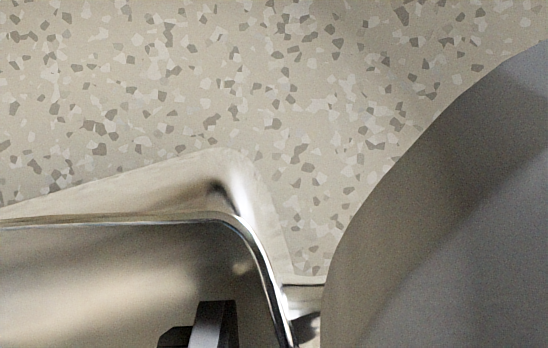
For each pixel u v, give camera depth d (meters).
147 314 0.265
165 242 0.258
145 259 0.261
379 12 0.246
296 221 0.258
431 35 0.245
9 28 0.260
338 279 0.052
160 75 0.256
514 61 0.052
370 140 0.252
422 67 0.247
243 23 0.251
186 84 0.256
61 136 0.263
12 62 0.261
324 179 0.255
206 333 0.220
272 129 0.255
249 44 0.252
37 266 0.262
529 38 0.242
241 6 0.251
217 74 0.254
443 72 0.246
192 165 0.219
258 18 0.251
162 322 0.265
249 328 0.261
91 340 0.269
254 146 0.256
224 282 0.261
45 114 0.262
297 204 0.257
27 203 0.231
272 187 0.257
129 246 0.259
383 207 0.051
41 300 0.268
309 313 0.215
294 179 0.256
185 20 0.253
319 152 0.254
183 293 0.263
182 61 0.255
